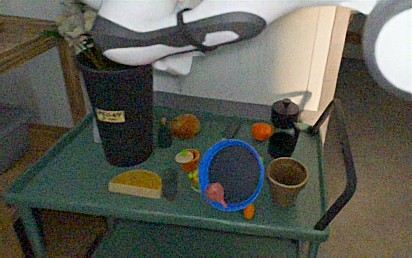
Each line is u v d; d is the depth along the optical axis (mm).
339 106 1044
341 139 896
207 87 1220
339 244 1677
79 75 1216
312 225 836
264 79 1192
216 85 1214
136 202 841
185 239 1388
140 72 831
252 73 1184
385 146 2473
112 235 1367
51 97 1279
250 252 1367
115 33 409
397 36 248
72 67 1170
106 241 1328
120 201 838
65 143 994
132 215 789
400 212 1911
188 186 907
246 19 358
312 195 927
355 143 2466
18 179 829
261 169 850
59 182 871
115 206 787
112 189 857
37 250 893
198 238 1399
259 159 835
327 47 1125
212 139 1102
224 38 391
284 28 1103
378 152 2398
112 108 836
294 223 836
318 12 1074
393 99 3171
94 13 710
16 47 921
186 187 903
